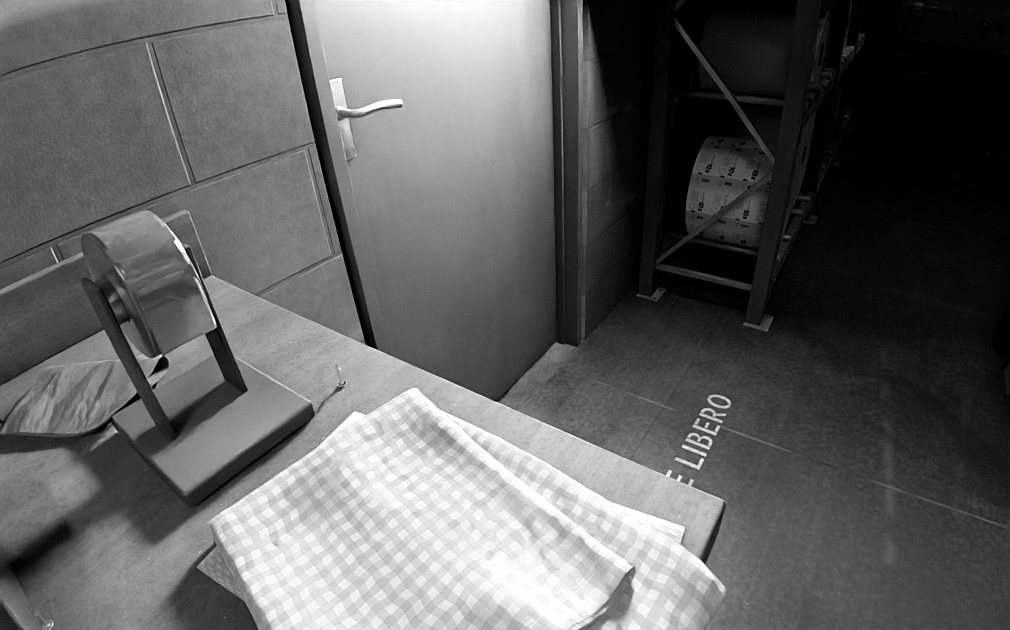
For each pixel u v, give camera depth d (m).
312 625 0.304
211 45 0.688
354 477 0.397
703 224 2.032
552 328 1.999
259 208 0.821
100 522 0.387
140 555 0.362
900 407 1.631
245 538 0.350
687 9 2.074
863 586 1.152
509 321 1.721
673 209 2.567
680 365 1.899
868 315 2.080
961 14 4.293
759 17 1.718
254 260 0.838
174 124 0.679
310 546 0.355
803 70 1.562
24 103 0.523
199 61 0.681
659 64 1.815
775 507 1.368
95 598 0.331
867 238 2.668
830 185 3.342
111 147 0.620
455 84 1.229
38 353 0.580
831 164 3.683
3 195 0.531
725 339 2.013
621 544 0.346
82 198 0.608
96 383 0.512
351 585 0.330
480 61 1.278
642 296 2.305
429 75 1.155
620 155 1.892
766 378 1.807
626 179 1.993
